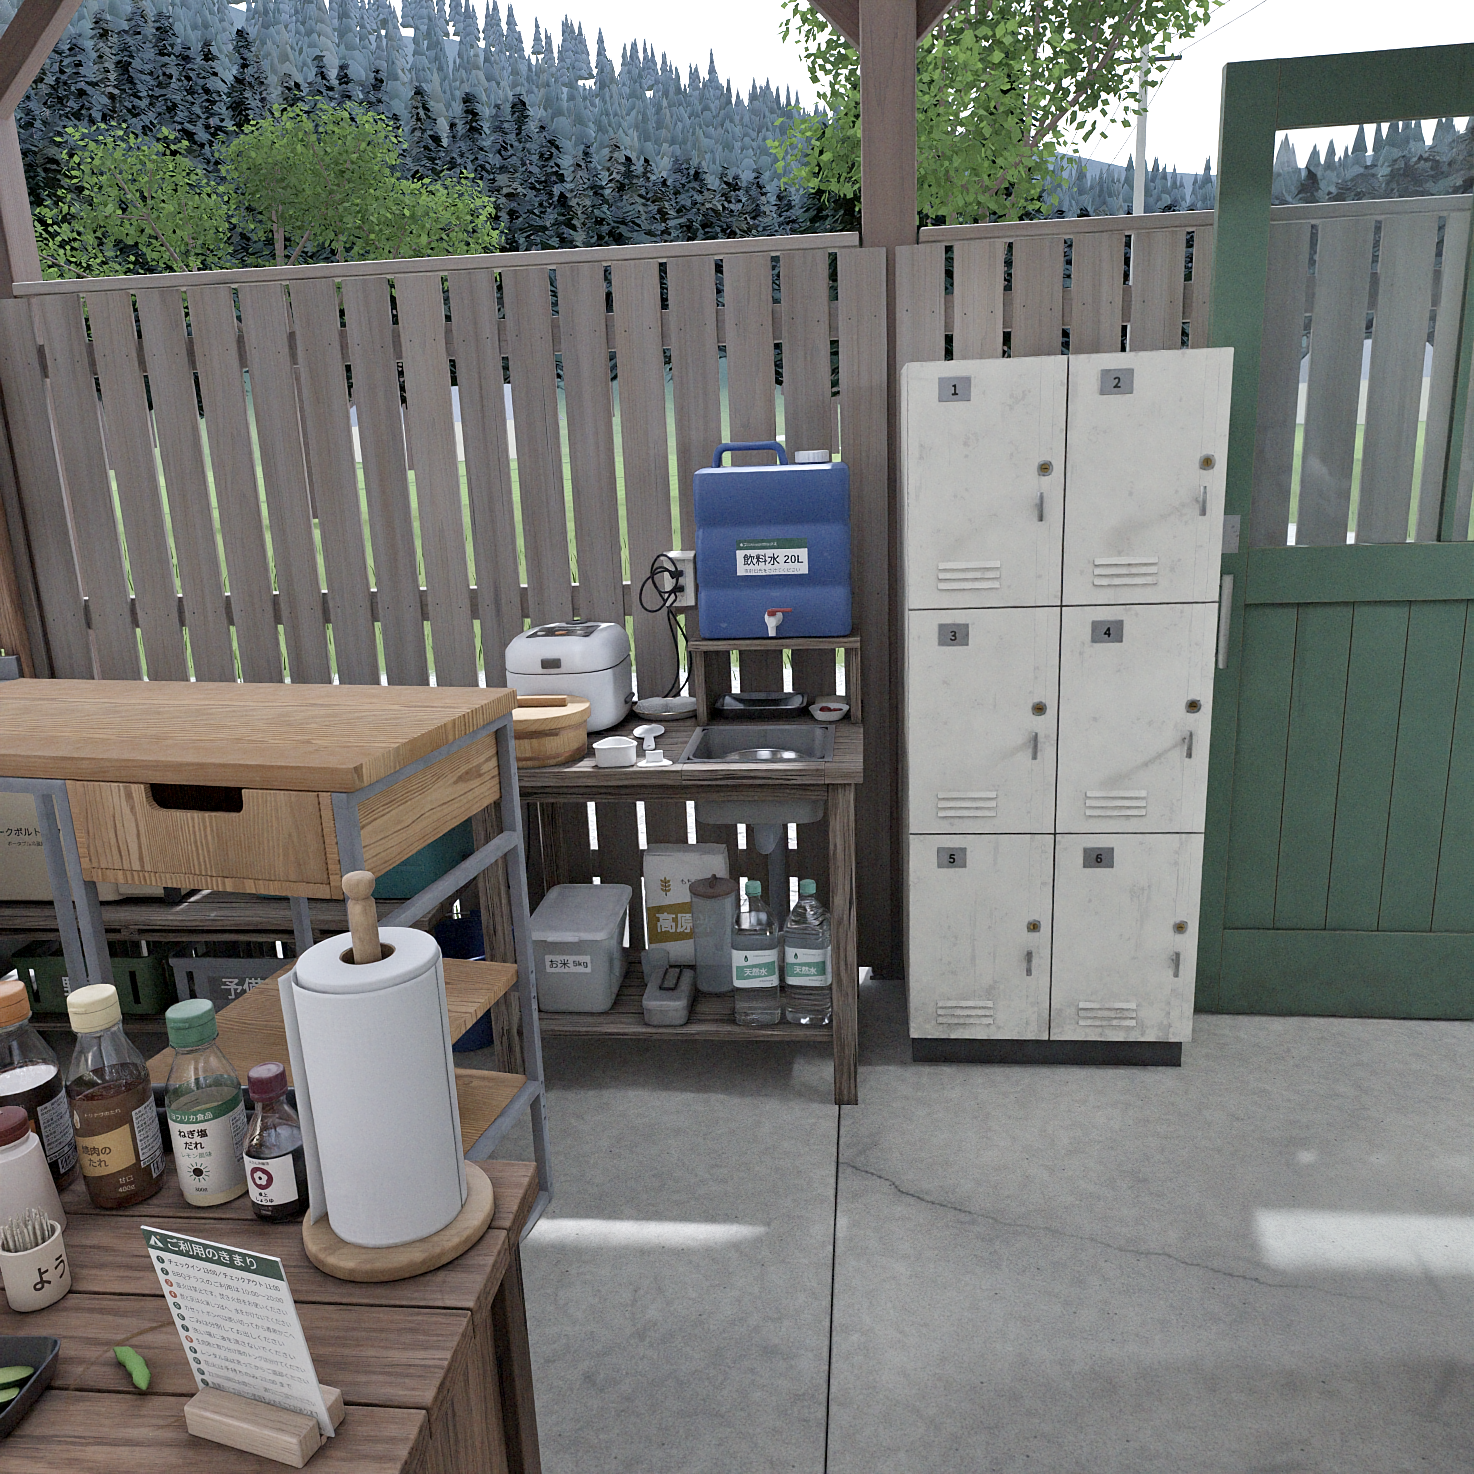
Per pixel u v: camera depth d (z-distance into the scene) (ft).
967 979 8.608
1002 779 8.210
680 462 9.330
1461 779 8.759
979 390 7.590
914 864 8.432
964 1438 5.632
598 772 7.893
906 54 8.505
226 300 9.390
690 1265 6.879
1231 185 7.971
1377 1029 9.144
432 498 9.611
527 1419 3.580
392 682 10.043
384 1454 2.494
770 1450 5.612
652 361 9.160
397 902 8.928
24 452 9.880
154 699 6.808
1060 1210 7.218
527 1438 3.578
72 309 9.538
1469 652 8.530
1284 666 8.734
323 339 9.385
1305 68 7.744
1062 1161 7.691
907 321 8.892
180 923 8.796
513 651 8.678
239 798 6.619
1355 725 8.768
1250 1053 8.881
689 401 9.206
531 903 10.419
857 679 8.731
